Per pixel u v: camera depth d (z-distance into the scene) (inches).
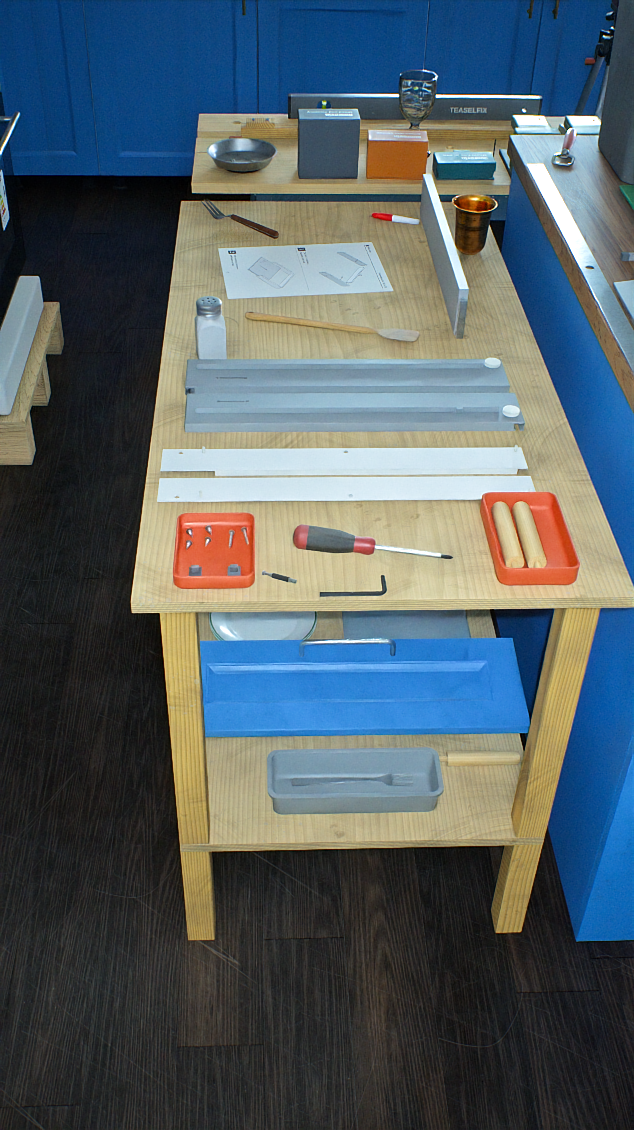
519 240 88.62
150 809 82.11
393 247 85.17
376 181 93.27
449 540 57.72
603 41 116.20
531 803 66.30
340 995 71.21
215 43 157.51
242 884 77.36
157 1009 70.23
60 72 159.12
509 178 94.41
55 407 124.05
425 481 60.98
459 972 72.60
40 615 97.94
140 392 126.86
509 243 92.17
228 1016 69.97
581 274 69.74
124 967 72.38
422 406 65.83
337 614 83.63
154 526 58.10
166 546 56.86
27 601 99.31
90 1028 69.26
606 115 84.64
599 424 68.16
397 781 71.23
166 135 165.27
